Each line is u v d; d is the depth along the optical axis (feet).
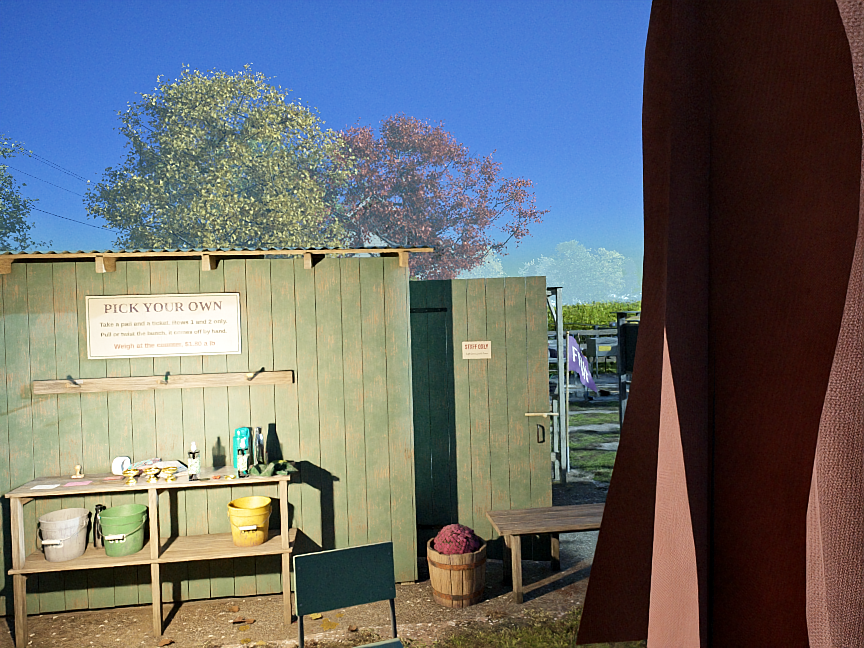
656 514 1.942
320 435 12.911
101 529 11.924
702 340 2.316
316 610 8.026
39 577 12.222
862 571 2.243
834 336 2.084
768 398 2.251
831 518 2.256
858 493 2.266
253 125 70.098
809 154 2.158
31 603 12.205
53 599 12.260
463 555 12.045
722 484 2.356
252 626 11.658
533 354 14.034
